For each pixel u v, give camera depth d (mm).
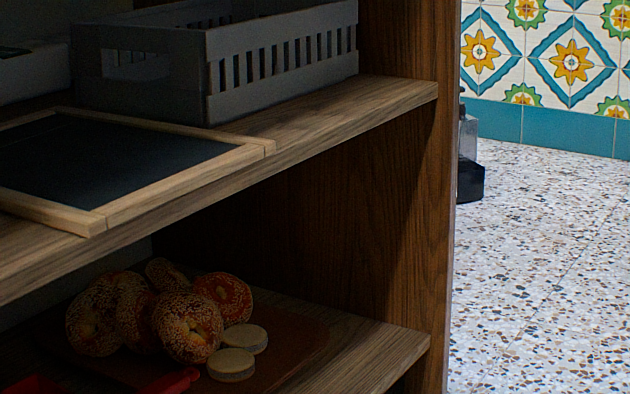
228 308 1098
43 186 617
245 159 687
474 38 2375
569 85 2269
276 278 1230
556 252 1663
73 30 849
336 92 950
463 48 2401
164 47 784
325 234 1159
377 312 1152
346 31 972
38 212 562
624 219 1830
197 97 780
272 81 859
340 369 1029
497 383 1206
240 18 1067
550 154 2303
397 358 1055
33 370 998
